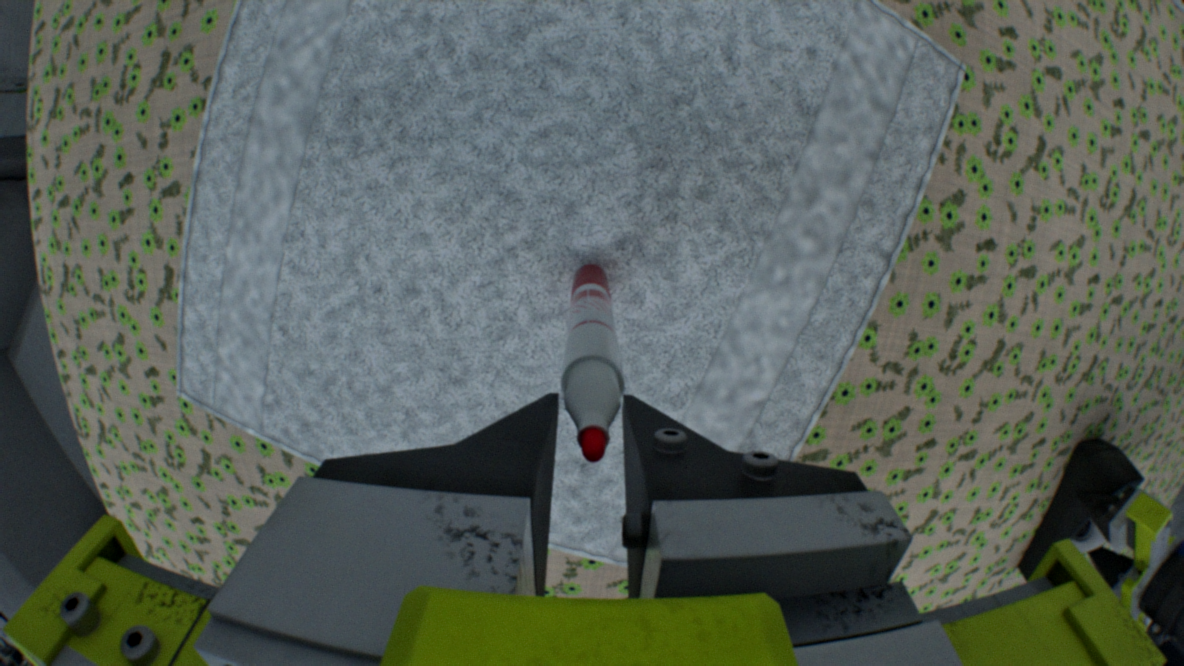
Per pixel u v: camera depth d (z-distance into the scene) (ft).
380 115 0.703
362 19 0.644
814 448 0.914
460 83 0.687
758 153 0.715
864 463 0.928
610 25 0.653
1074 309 0.792
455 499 0.213
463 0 0.639
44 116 0.660
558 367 0.848
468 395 0.870
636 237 0.768
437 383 0.863
